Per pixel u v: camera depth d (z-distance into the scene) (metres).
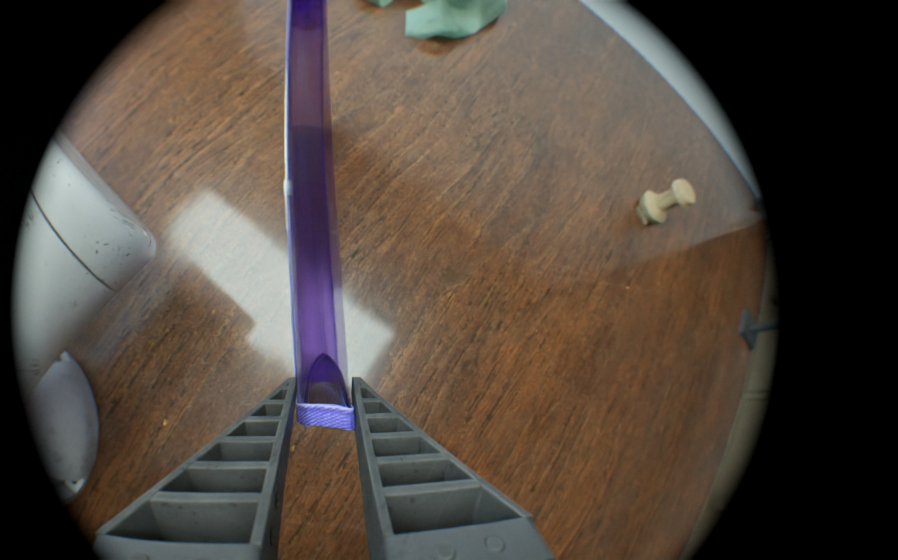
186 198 0.369
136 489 0.311
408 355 0.400
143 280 0.345
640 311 0.496
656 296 0.510
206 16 0.409
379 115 0.443
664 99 0.615
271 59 0.420
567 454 0.429
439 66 0.481
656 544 0.443
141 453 0.319
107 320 0.330
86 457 0.286
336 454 0.365
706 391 0.510
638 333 0.489
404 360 0.398
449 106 0.472
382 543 0.072
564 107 0.528
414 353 0.403
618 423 0.455
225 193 0.380
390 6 0.482
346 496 0.360
